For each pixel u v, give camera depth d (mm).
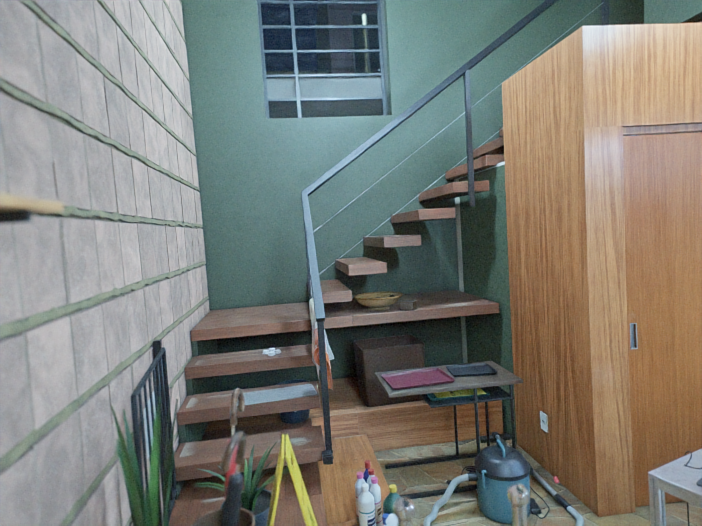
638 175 2678
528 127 3134
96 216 1866
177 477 2556
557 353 2986
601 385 2680
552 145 2878
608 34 2568
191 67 4121
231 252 4255
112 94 2137
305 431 2888
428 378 3154
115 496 1855
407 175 4451
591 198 2608
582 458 2820
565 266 2831
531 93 3073
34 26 1495
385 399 3703
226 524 1429
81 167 1750
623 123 2610
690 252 2751
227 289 4268
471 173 3548
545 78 2908
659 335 2752
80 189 1724
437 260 4541
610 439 2705
